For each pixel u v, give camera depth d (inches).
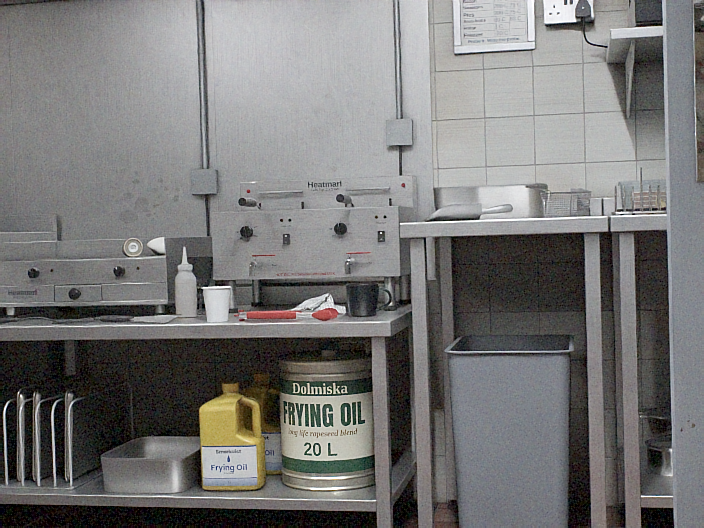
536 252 134.90
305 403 116.77
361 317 115.59
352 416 116.78
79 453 125.65
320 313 112.59
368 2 137.77
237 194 142.12
